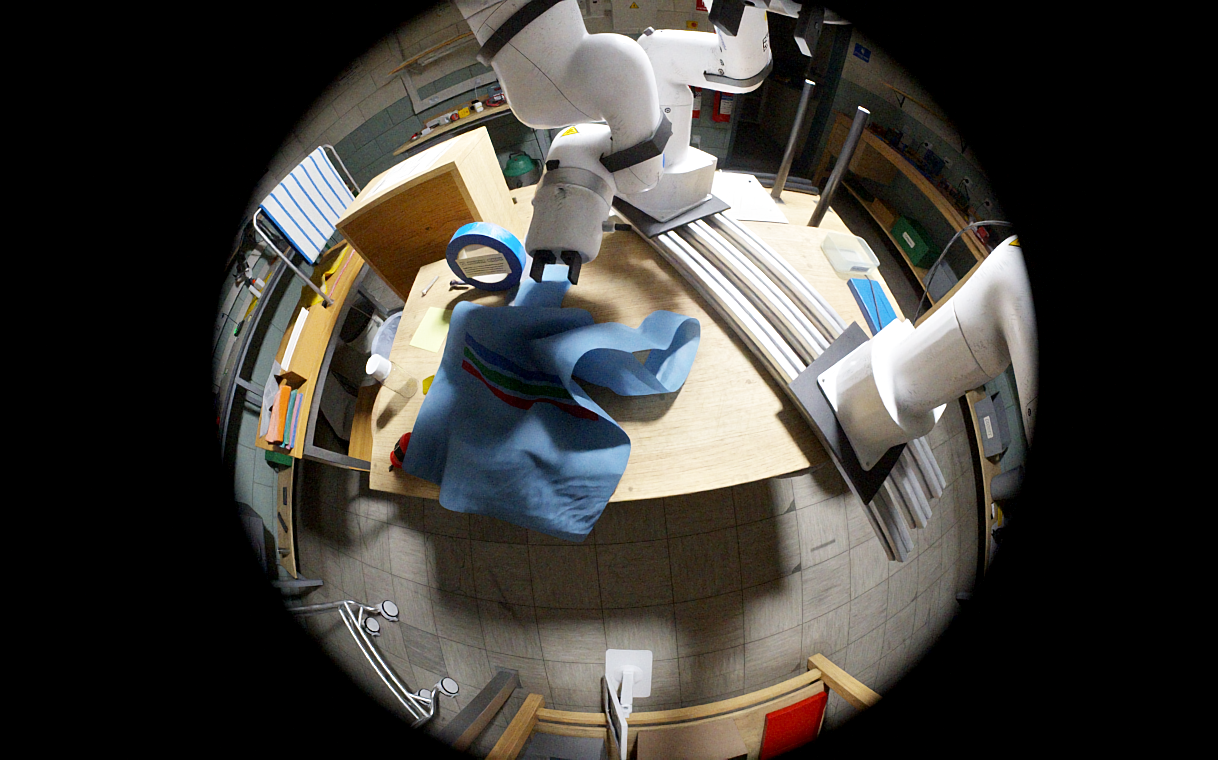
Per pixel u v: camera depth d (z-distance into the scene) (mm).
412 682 580
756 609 834
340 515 1001
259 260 739
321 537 913
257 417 805
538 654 781
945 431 1021
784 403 305
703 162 347
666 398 316
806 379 277
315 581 700
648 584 928
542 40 90
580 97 137
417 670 636
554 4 62
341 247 672
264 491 723
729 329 349
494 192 475
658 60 190
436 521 1040
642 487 278
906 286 1512
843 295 370
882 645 562
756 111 2535
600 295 380
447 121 1119
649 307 368
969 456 904
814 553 906
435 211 387
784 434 290
